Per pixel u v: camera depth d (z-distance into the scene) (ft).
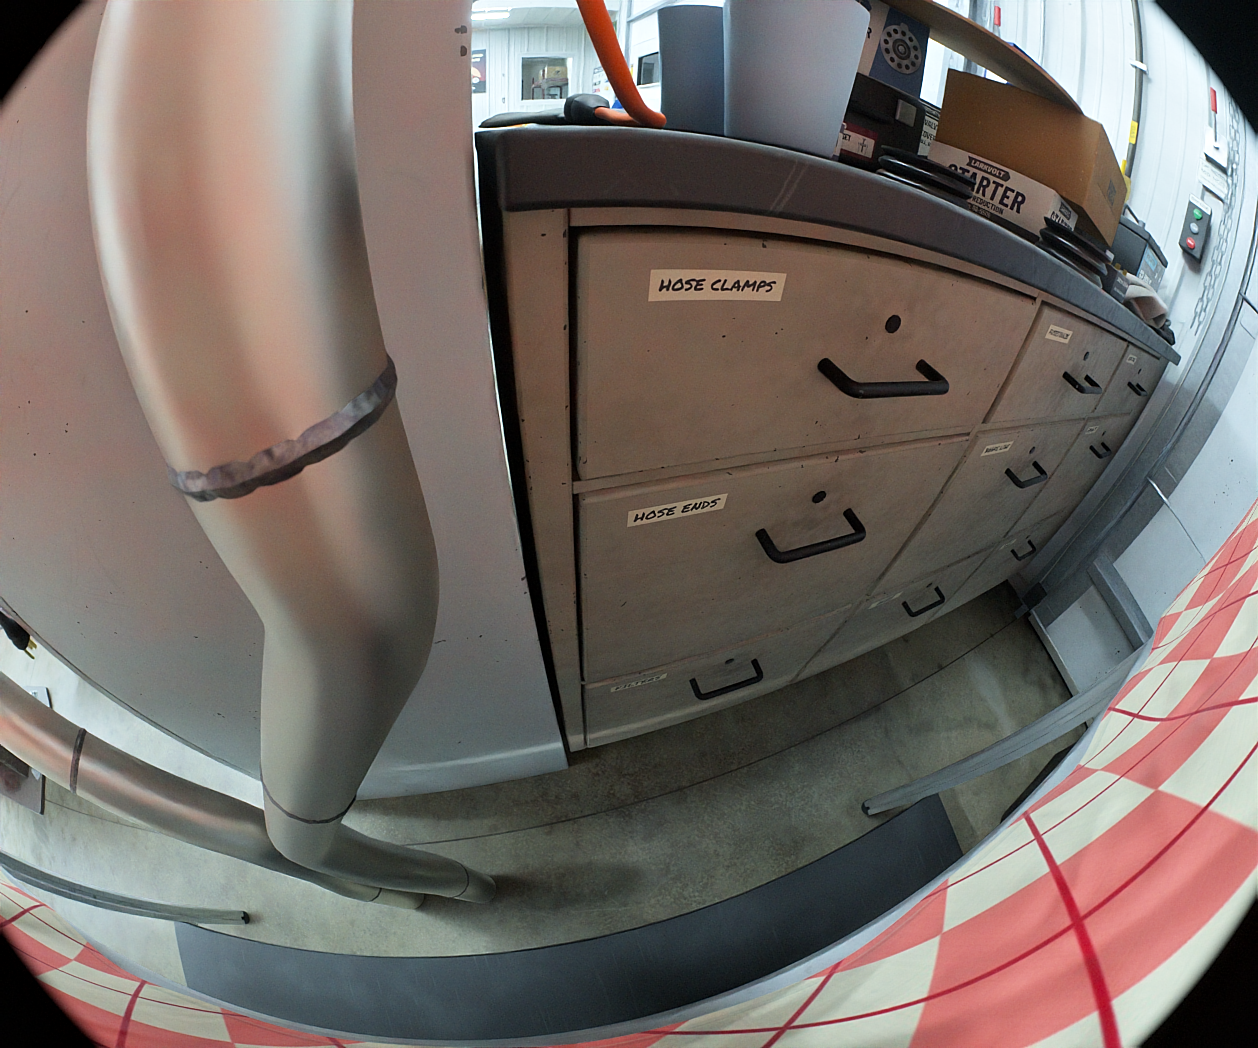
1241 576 0.266
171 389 0.176
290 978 1.055
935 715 3.007
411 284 0.523
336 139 0.181
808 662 2.595
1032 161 0.917
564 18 9.801
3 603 0.439
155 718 1.104
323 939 1.687
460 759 2.068
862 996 0.235
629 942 1.531
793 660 2.374
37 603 0.529
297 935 1.645
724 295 0.683
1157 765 0.202
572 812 2.586
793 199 0.503
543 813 2.567
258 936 1.525
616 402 0.791
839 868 1.743
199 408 0.191
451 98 0.358
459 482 0.801
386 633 0.374
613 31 0.306
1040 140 0.821
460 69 0.332
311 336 0.223
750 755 2.880
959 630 3.554
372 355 0.287
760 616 1.709
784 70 0.481
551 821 2.534
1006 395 1.135
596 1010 1.264
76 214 0.189
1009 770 2.571
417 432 0.697
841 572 1.659
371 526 0.320
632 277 0.624
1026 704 2.965
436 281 0.532
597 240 0.568
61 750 0.417
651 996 1.325
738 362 0.796
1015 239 0.599
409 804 2.496
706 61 0.665
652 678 1.860
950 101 1.073
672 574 1.271
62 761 0.405
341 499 0.288
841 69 0.460
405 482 0.357
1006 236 0.591
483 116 12.955
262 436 0.224
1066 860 0.217
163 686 0.972
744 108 0.577
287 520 0.262
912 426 1.098
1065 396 1.286
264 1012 0.815
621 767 2.814
